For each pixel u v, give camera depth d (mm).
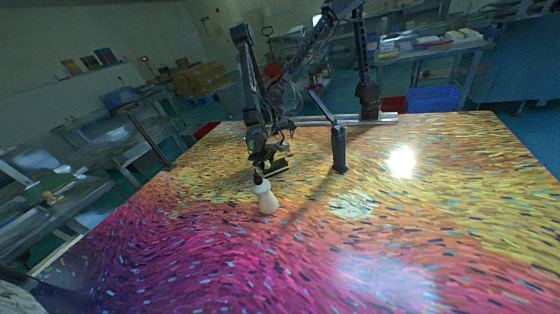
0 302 478
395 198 611
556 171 1306
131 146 1463
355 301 426
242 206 738
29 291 653
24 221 932
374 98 909
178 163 1141
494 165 623
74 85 2855
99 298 573
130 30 5741
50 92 2644
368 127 974
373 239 525
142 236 735
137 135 1648
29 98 2484
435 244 480
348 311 415
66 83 2779
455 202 554
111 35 5330
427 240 491
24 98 2448
